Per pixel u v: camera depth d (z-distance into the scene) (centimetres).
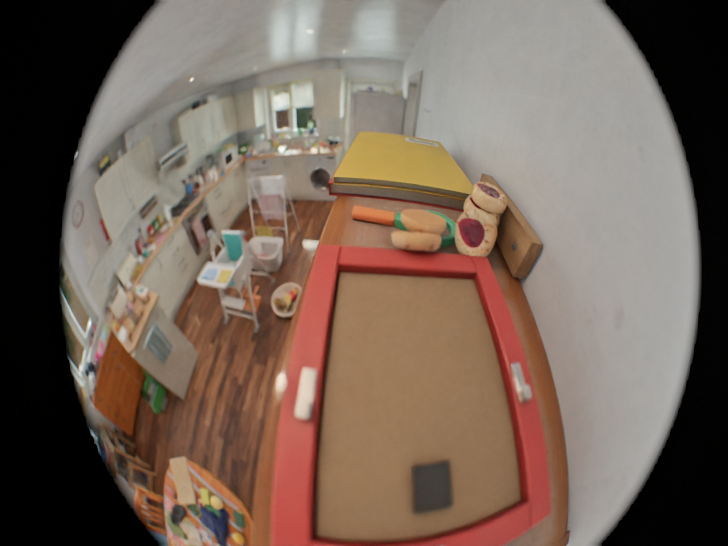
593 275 11.7
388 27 94.6
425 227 22.2
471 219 22.9
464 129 45.3
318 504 7.6
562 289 16.2
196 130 187.7
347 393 12.8
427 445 10.8
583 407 9.8
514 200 26.3
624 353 6.5
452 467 9.7
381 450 10.5
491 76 27.9
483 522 6.4
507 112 25.3
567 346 14.3
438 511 7.7
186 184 219.0
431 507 7.6
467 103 41.7
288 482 7.8
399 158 38.1
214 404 135.7
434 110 76.5
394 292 19.0
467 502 7.8
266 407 150.2
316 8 56.8
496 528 5.6
